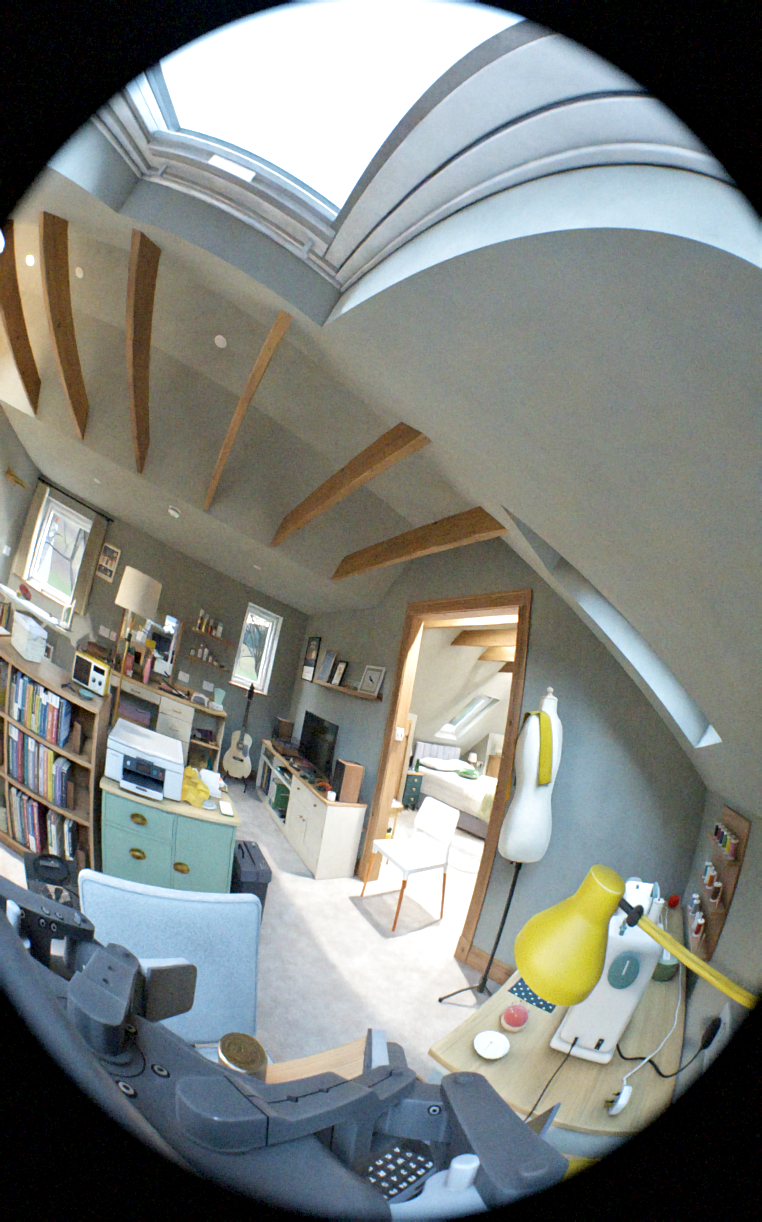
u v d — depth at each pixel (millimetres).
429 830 2291
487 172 147
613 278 88
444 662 4256
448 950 1535
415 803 4846
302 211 389
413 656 2777
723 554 144
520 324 199
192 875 1168
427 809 2409
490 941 1367
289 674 4361
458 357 352
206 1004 341
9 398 765
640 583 393
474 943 1434
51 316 467
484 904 1507
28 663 739
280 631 4308
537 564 1562
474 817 4103
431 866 1927
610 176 57
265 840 2453
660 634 443
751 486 78
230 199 384
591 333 140
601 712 1373
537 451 407
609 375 157
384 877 2467
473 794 4142
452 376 427
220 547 2877
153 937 321
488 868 1565
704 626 244
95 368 1205
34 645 807
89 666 1072
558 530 655
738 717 230
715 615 203
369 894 2123
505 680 5129
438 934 1716
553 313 156
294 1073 221
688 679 410
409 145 161
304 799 2545
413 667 2771
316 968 1178
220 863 1284
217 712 3199
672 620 345
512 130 85
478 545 2423
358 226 374
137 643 2944
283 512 2429
